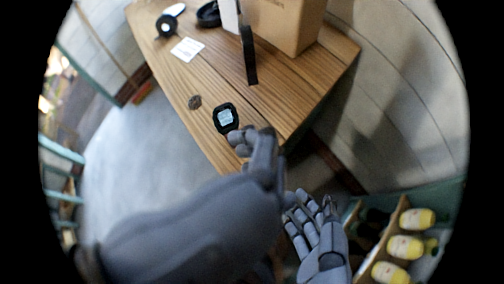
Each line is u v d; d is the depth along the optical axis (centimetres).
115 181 117.8
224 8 34.9
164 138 129.9
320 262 8.2
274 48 38.3
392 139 48.5
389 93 39.7
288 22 29.2
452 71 13.3
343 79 55.5
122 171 121.2
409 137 39.5
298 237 15.3
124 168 122.1
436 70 18.8
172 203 111.2
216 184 5.7
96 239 94.1
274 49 38.2
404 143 43.1
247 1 32.9
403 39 24.5
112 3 67.0
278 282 51.3
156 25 38.9
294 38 31.2
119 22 85.9
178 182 116.7
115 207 108.8
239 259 5.1
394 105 40.2
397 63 30.9
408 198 45.9
